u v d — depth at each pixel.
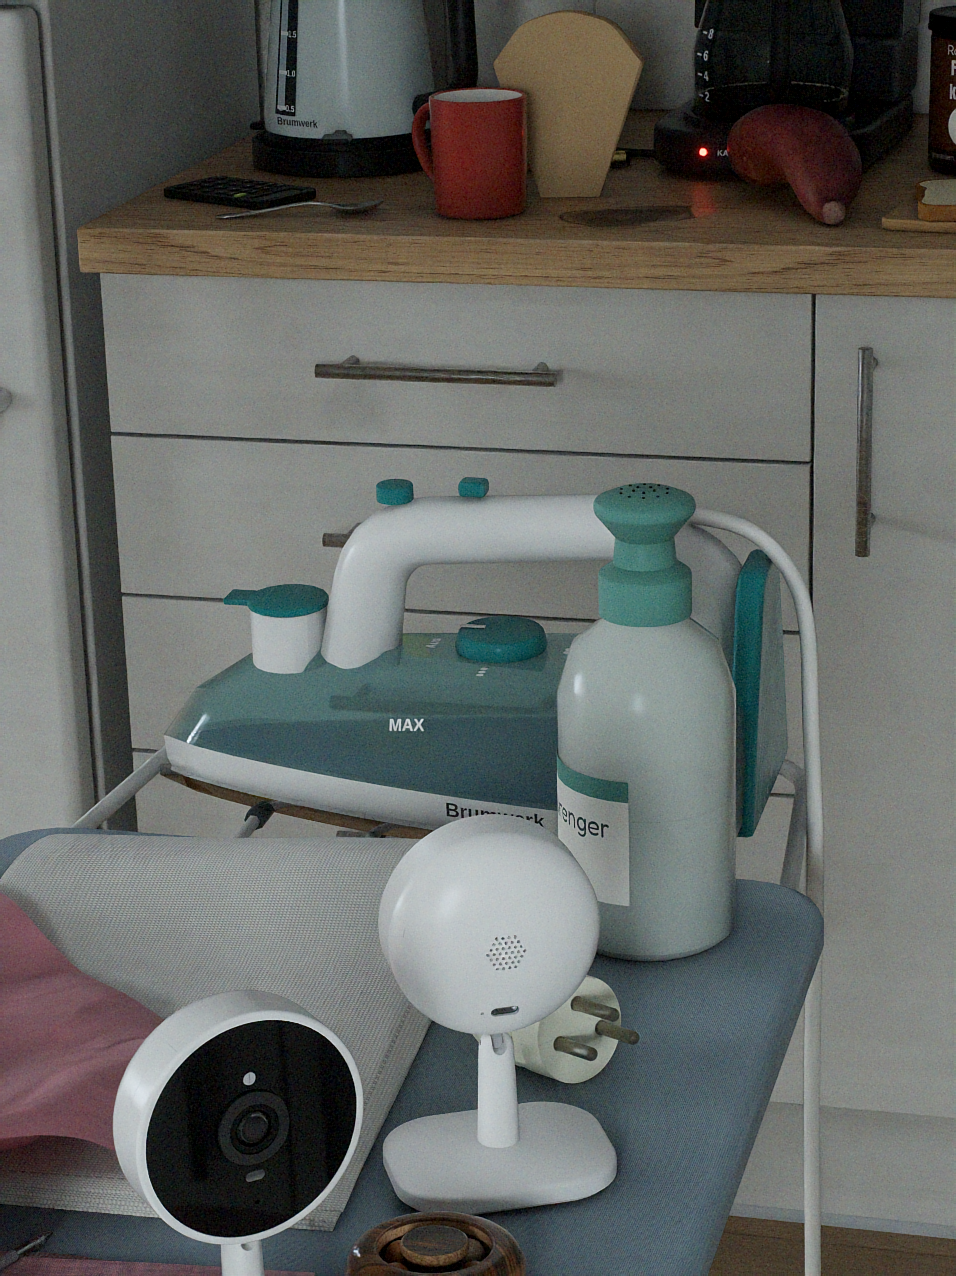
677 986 1.135
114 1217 0.985
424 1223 0.945
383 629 1.314
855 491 2.428
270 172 2.693
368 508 2.540
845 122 2.606
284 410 2.530
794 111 2.452
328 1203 0.980
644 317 2.425
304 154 2.657
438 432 2.502
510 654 1.297
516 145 2.452
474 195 2.452
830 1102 2.610
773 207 2.481
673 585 1.123
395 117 2.662
